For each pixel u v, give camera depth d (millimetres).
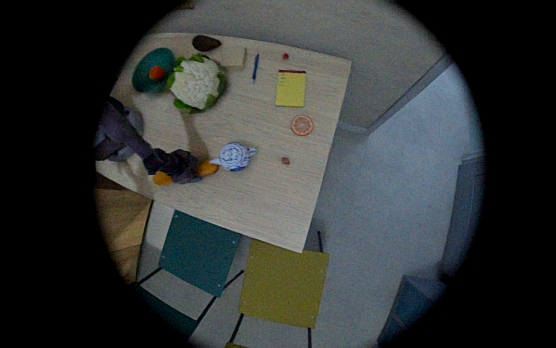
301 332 1186
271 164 607
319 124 617
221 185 606
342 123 1282
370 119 1123
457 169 1282
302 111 627
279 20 605
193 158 516
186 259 852
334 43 643
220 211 595
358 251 1247
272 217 584
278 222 581
